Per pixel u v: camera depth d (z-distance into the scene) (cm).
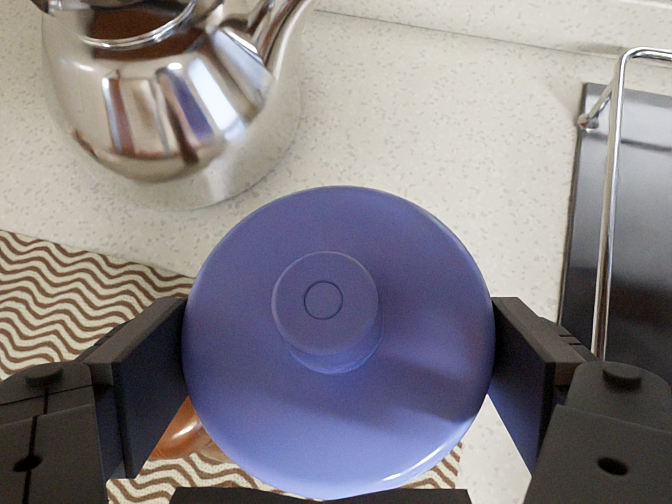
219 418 9.8
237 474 31.9
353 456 9.3
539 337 8.7
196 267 37.8
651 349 33.4
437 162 40.5
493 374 10.7
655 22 39.5
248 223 11.3
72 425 5.2
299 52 36.6
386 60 44.8
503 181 39.5
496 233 37.8
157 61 30.5
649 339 33.7
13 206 40.5
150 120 32.2
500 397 10.2
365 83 43.9
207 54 31.6
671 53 36.0
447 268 10.5
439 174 40.0
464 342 9.9
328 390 9.8
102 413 7.7
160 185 36.0
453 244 10.7
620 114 34.1
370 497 5.0
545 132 41.1
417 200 39.2
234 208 39.6
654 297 34.8
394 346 10.0
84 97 31.9
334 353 8.5
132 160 34.1
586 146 39.7
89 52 30.5
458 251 10.6
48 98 34.9
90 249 38.7
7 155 42.5
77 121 33.4
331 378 9.9
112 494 31.8
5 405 6.5
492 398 10.7
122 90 31.0
